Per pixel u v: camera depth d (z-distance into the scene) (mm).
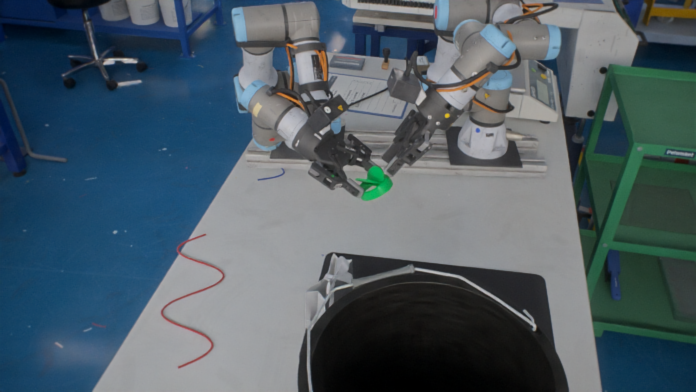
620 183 1612
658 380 1996
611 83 1856
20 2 3967
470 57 976
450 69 1002
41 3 3940
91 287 2290
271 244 1303
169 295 1180
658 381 1993
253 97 1126
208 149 3065
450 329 888
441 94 1002
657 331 1914
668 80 1882
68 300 2236
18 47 4023
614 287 2021
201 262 1250
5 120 2693
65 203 2696
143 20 3903
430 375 944
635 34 2069
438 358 923
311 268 1247
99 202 2706
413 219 1379
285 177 1501
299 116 1116
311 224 1359
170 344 1085
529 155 1599
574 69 2168
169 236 2531
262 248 1293
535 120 1746
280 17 1198
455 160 1492
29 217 2614
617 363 2049
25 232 2535
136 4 3829
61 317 2170
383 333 889
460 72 985
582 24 2066
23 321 2151
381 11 2311
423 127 1018
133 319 2169
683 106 1748
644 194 1961
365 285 849
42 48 4015
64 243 2485
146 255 2437
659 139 1600
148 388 1011
